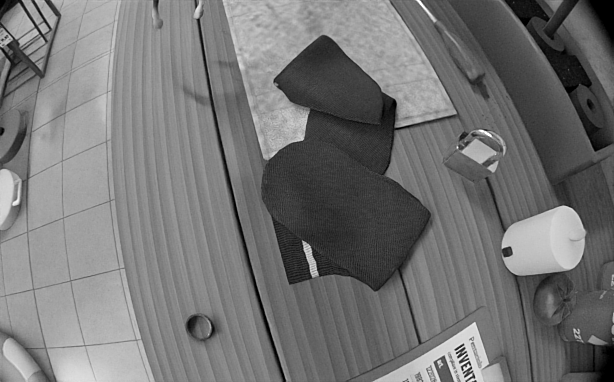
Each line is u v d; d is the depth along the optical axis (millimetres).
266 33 349
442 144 315
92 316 1095
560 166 273
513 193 301
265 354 267
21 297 1101
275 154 307
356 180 295
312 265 284
